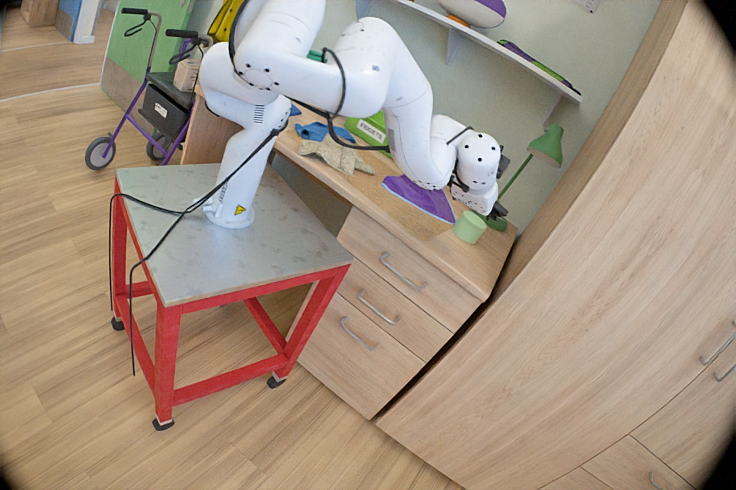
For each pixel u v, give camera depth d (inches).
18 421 26.37
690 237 22.55
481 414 38.73
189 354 47.39
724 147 18.57
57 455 26.86
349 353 46.78
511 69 47.05
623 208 25.54
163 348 26.48
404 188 43.71
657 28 26.11
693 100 19.17
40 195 52.97
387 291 40.95
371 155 49.19
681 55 18.43
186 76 56.27
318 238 36.75
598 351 29.85
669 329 25.33
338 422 49.36
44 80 83.24
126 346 43.12
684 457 25.72
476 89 50.72
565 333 31.26
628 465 30.18
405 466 47.23
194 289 25.35
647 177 23.63
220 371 47.73
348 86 16.18
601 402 30.75
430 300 38.62
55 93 80.50
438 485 46.18
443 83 52.89
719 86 17.15
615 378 29.41
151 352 44.54
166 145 76.63
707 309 22.66
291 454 42.52
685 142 20.77
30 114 67.99
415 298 39.45
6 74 75.78
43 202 52.31
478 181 26.11
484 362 36.64
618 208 25.79
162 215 29.47
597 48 39.28
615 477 31.40
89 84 92.75
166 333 25.53
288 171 72.75
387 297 41.20
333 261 34.96
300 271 31.98
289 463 41.36
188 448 36.98
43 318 38.29
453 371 38.89
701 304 22.98
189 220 30.59
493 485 41.12
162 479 32.24
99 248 52.60
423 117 21.20
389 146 23.84
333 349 47.98
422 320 39.85
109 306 46.14
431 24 50.34
